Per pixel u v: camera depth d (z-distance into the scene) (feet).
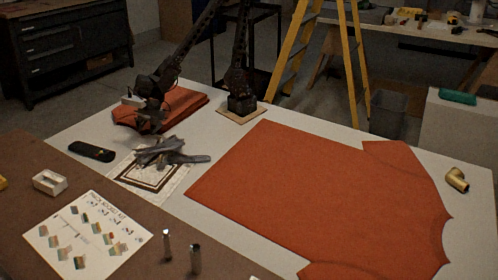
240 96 4.597
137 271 2.284
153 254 2.402
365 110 9.895
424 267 2.631
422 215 3.093
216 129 4.429
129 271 2.284
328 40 10.169
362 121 9.346
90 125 4.524
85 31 10.959
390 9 10.535
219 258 2.372
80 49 10.915
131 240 2.506
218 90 5.464
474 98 7.334
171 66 4.035
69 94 10.866
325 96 10.701
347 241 2.849
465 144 7.193
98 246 2.460
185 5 14.555
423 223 3.021
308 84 10.999
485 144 6.988
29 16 9.334
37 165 3.290
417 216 3.084
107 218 2.694
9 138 3.705
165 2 15.139
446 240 2.872
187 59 13.643
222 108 4.875
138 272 2.278
